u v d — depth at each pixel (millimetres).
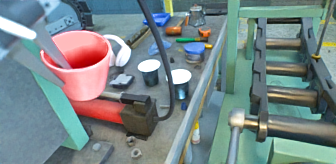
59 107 567
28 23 202
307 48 847
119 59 1066
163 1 4629
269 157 471
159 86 932
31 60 255
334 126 485
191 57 1036
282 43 974
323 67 723
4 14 183
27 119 491
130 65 1130
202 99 834
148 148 660
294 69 820
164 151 643
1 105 436
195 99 735
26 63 251
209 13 2242
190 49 1029
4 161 452
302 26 974
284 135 513
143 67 908
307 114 842
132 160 631
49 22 3101
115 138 712
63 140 595
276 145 435
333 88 604
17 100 465
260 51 891
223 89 1909
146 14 407
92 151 648
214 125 1608
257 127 543
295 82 1016
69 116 602
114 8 5159
